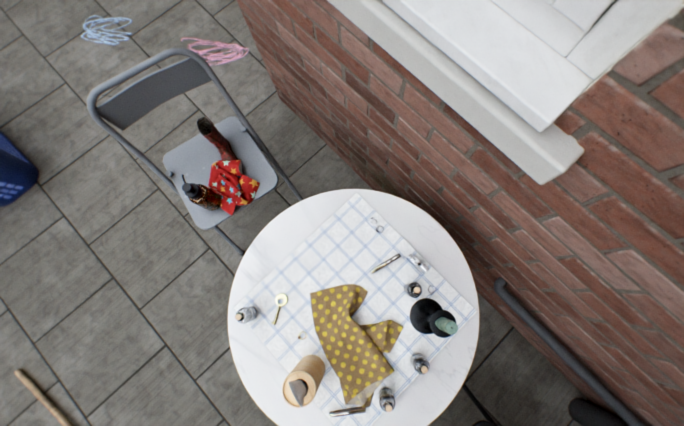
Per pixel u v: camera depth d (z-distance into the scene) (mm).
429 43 519
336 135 1452
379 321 839
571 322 970
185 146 1240
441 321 640
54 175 1696
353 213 905
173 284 1569
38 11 1923
